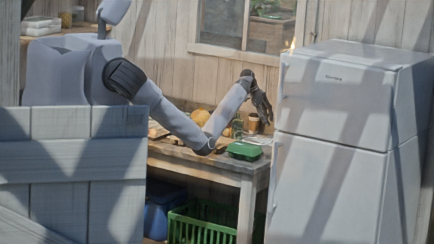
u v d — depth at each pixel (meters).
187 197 5.426
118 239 1.605
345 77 4.103
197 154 4.418
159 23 5.304
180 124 4.250
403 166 4.343
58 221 1.561
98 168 1.549
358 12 4.674
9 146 1.490
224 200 5.296
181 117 4.255
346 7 4.704
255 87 4.768
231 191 5.261
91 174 1.547
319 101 4.190
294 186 4.335
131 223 1.605
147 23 5.348
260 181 4.584
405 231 4.574
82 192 1.561
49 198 1.545
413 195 4.575
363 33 4.681
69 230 1.571
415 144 4.442
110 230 1.596
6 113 1.484
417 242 4.735
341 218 4.240
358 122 4.110
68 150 1.524
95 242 1.592
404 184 4.410
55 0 5.377
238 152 4.522
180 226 4.897
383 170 4.102
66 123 1.521
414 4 4.516
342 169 4.192
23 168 1.507
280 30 10.236
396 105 4.088
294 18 10.510
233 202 5.267
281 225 4.410
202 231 5.195
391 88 4.004
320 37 4.808
